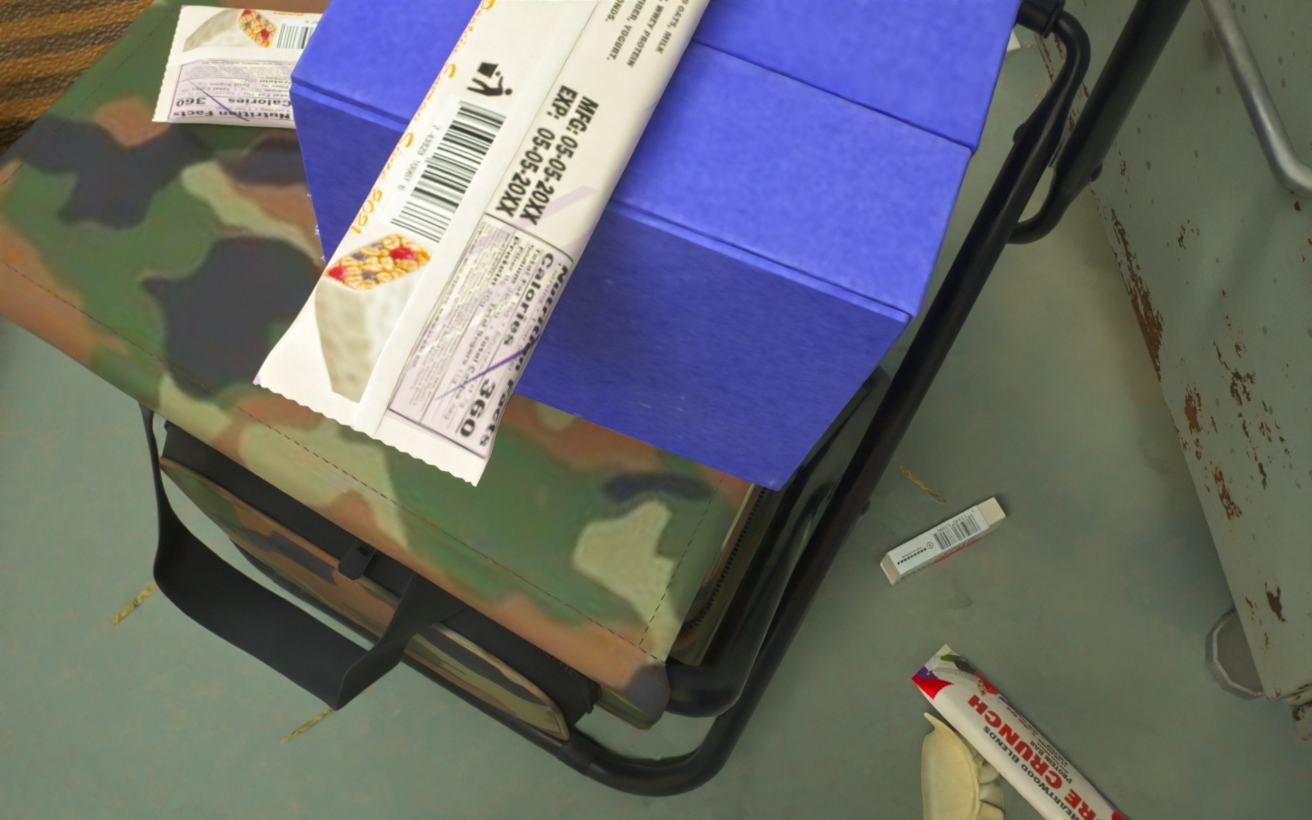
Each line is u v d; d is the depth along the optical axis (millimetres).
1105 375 797
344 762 714
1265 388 536
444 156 265
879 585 752
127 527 756
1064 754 721
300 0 468
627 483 408
